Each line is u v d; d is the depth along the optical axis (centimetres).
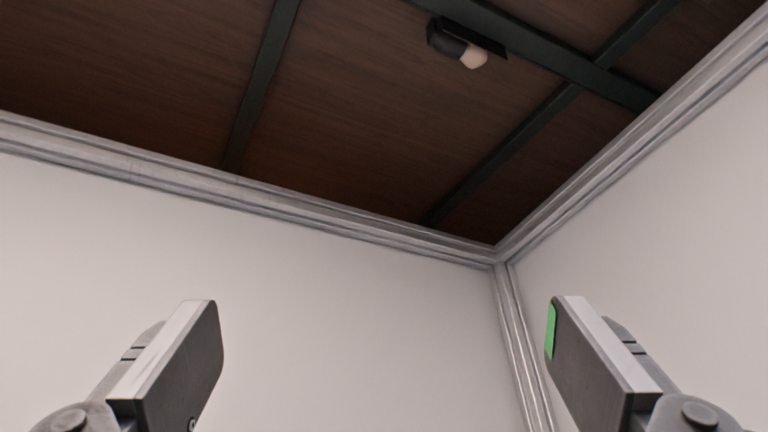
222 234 74.5
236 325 66.3
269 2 75.8
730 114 64.2
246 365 63.5
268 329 68.2
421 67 86.8
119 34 80.5
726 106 65.0
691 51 84.3
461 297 90.6
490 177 114.6
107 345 57.2
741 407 54.3
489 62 86.0
